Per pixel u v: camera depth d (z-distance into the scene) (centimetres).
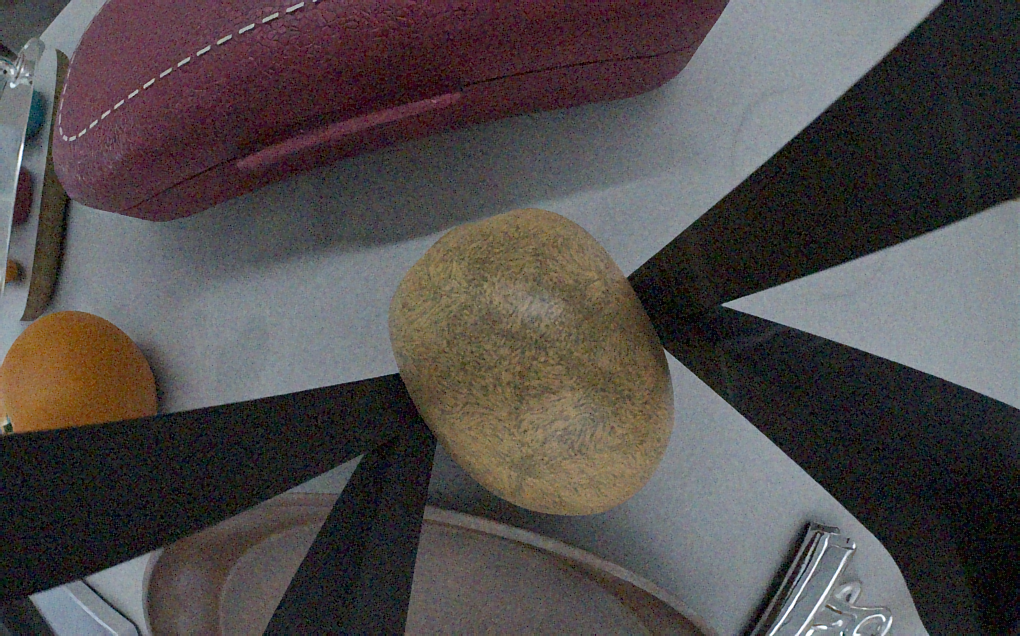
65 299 9.3
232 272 9.3
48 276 8.5
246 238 9.3
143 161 5.6
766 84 9.2
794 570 8.7
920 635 9.3
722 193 9.2
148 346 9.3
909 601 9.3
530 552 8.8
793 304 9.2
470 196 9.2
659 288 5.9
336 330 9.3
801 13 9.2
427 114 6.5
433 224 9.3
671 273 5.3
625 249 9.2
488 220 5.6
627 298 5.3
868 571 9.3
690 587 9.3
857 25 9.2
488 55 6.0
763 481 9.3
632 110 9.2
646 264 6.0
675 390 9.3
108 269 9.3
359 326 9.3
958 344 9.2
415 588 8.8
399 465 5.5
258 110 5.7
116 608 9.4
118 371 6.8
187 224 9.3
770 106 9.2
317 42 5.1
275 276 9.3
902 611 9.3
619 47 6.3
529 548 8.6
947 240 9.2
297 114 6.1
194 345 9.3
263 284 9.3
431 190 9.2
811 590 8.2
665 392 5.1
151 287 9.3
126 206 6.6
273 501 6.5
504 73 6.6
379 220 9.3
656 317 6.5
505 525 6.6
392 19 5.1
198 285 9.3
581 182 9.2
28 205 7.0
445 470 9.3
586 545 9.3
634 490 5.1
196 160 6.2
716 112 9.2
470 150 9.2
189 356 9.3
